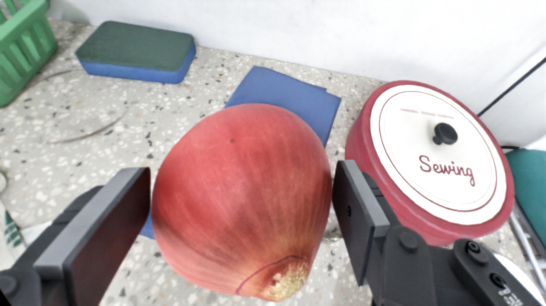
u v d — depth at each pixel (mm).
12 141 222
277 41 360
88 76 281
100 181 222
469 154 282
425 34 361
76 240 56
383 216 77
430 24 348
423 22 345
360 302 220
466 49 387
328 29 347
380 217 76
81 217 61
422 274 60
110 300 179
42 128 235
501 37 372
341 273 230
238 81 336
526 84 459
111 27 295
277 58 385
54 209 201
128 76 287
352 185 89
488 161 283
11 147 219
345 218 92
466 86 457
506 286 60
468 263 65
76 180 218
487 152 292
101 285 63
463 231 219
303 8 321
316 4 317
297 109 331
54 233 60
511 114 535
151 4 311
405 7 325
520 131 593
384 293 54
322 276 224
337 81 393
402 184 231
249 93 317
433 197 232
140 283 189
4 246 173
